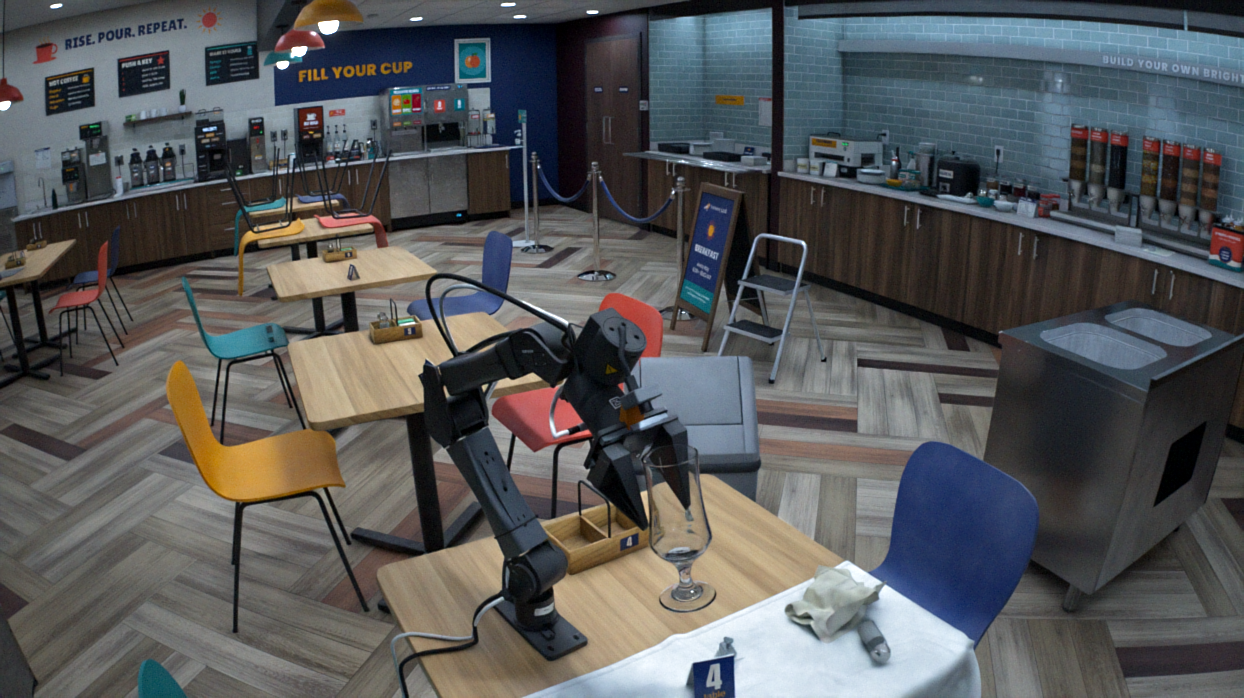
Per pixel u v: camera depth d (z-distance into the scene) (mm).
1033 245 4249
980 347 4691
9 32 6056
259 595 2341
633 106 8153
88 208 6730
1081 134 4167
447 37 8859
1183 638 1891
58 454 3201
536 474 3240
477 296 4124
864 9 5178
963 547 1549
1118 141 3921
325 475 2233
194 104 7575
